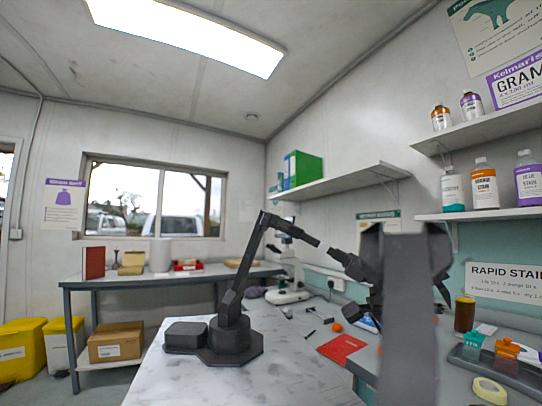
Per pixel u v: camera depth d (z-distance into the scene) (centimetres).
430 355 10.8
